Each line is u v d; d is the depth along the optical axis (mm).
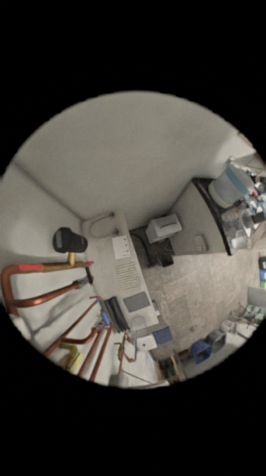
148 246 1279
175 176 466
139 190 534
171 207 952
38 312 113
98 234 562
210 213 474
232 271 1199
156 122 150
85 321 271
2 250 72
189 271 1208
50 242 264
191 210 656
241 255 1277
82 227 570
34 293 131
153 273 1197
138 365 357
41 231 225
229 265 1228
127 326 432
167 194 665
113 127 149
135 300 476
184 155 307
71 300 266
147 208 821
